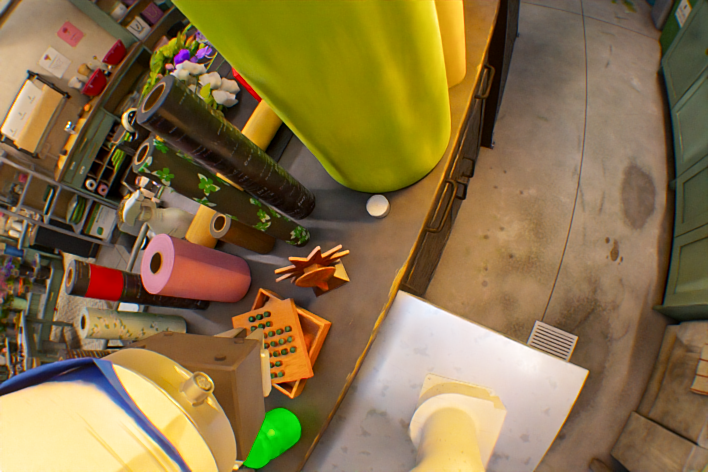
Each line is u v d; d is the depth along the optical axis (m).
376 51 0.218
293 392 0.399
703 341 0.433
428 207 0.442
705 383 0.351
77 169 1.767
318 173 0.547
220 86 0.730
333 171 0.466
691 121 0.637
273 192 0.420
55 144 1.850
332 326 0.441
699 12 0.463
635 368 0.709
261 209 0.378
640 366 0.699
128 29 1.832
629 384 0.698
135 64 2.232
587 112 1.117
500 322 1.046
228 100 0.705
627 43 1.069
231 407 0.105
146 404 0.062
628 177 0.948
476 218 1.225
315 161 0.560
